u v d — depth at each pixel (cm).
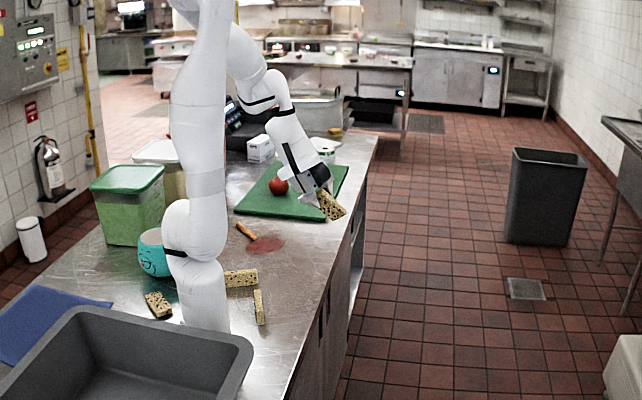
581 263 289.0
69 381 78.0
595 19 452.5
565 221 298.9
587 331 226.2
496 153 488.4
